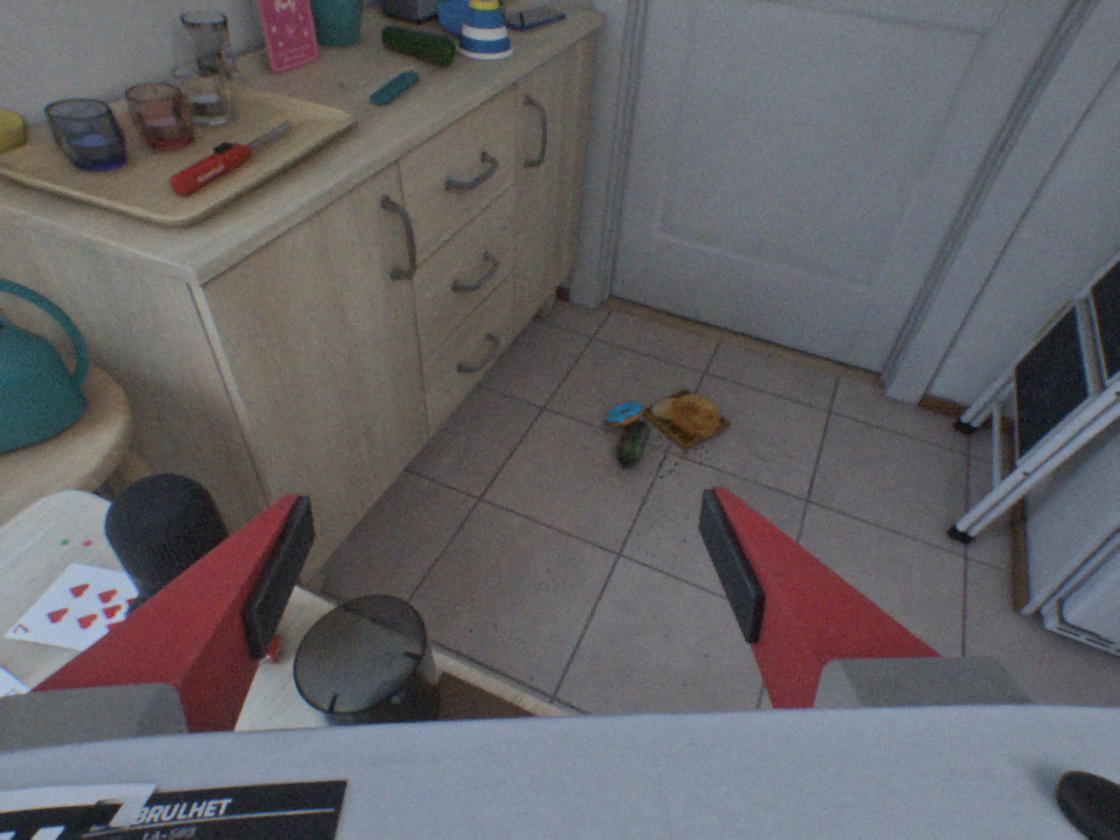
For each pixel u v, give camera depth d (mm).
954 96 1532
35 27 981
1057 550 1404
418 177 1137
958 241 1636
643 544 1527
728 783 62
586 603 1415
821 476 1708
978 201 1572
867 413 1883
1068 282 1589
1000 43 1443
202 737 65
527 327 2066
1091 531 1305
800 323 1995
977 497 1692
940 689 87
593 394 1870
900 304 1848
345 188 962
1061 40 1386
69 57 1021
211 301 826
